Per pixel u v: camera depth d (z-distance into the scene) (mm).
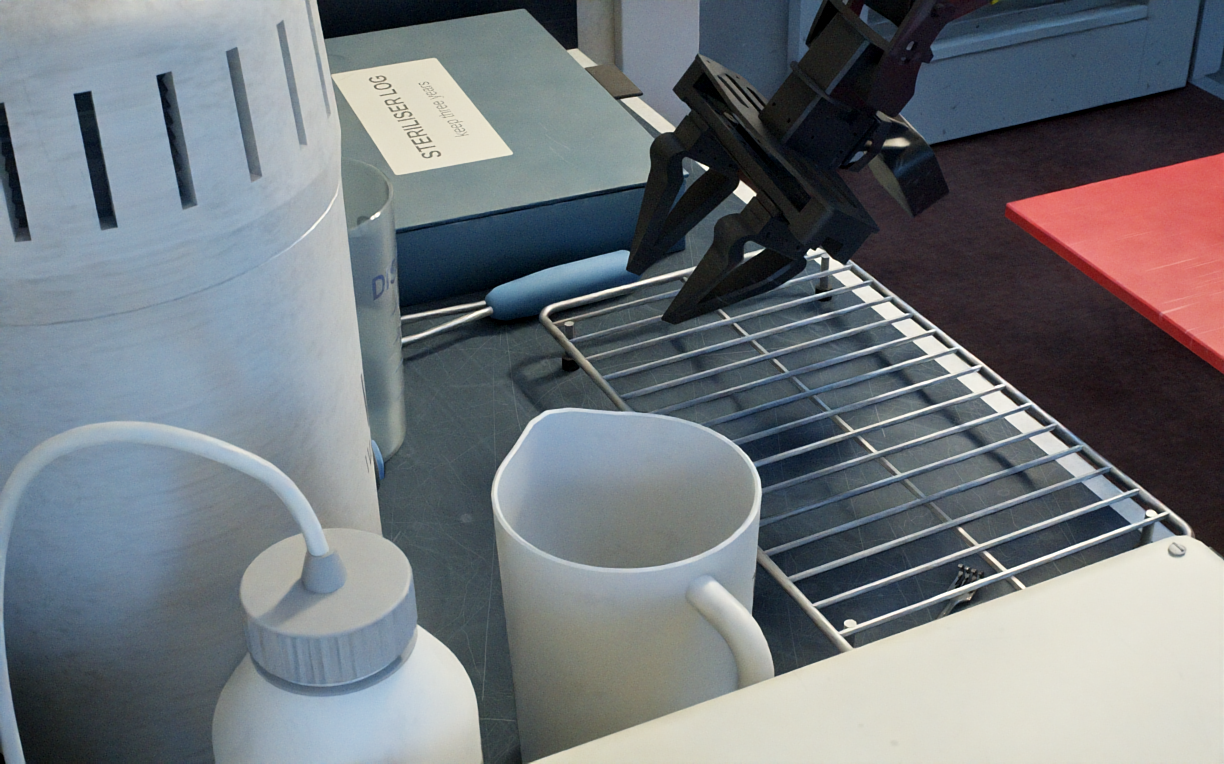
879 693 536
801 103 876
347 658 520
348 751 529
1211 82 3522
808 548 867
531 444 698
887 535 875
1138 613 566
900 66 862
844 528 833
